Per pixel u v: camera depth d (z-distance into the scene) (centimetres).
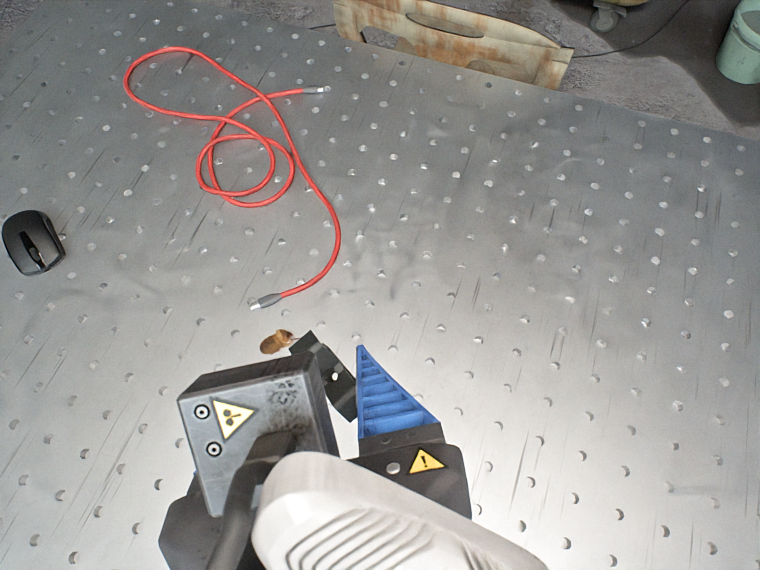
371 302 71.5
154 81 89.0
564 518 59.2
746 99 185.1
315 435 16.0
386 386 28.7
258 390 15.8
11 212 77.6
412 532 12.6
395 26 94.1
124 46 92.7
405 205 77.7
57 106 86.6
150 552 58.0
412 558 12.2
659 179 79.4
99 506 60.5
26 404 65.2
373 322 69.6
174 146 82.8
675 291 71.3
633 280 72.1
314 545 11.8
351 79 88.9
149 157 81.9
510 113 86.1
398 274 72.7
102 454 62.5
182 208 77.7
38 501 60.3
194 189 79.2
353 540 11.9
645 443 62.7
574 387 65.7
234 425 15.9
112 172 80.7
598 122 84.4
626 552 57.7
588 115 85.0
